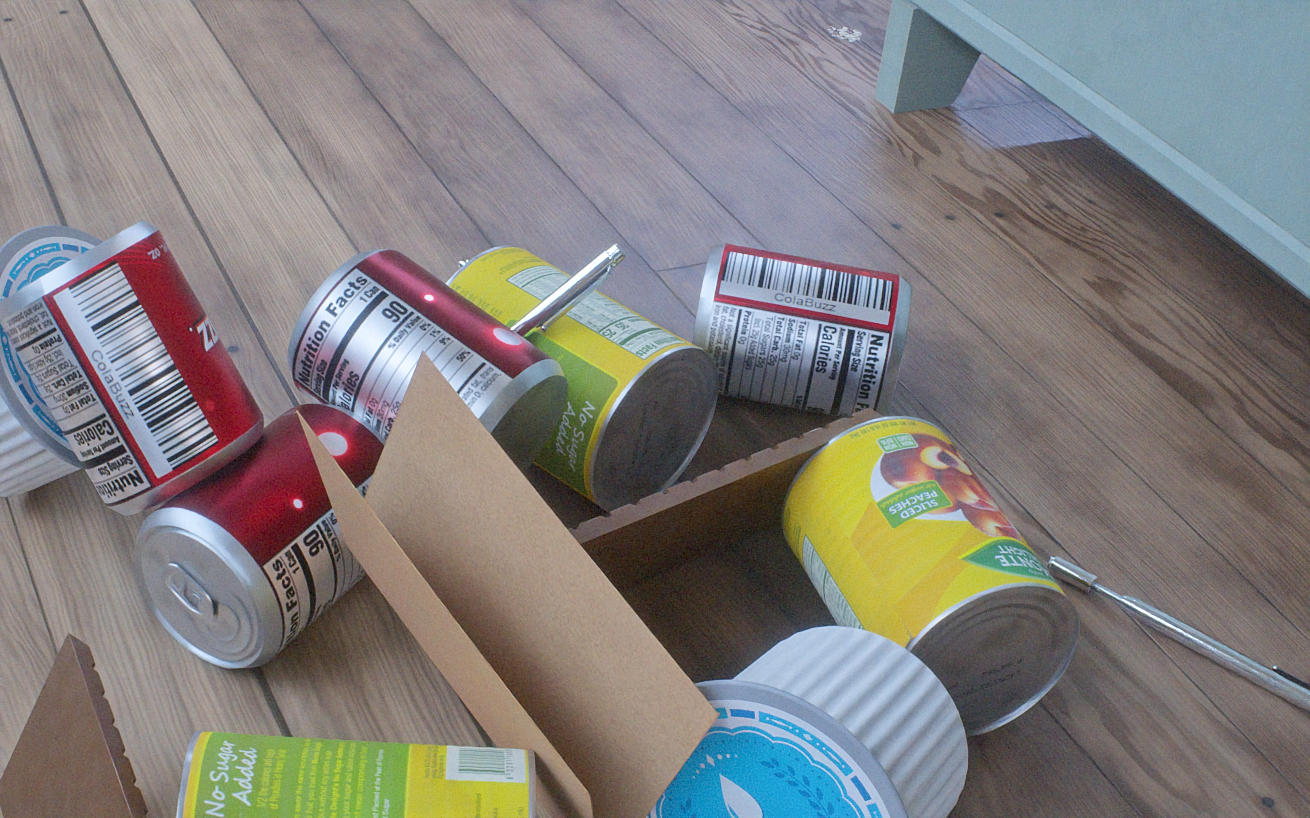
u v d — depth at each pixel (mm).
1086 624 712
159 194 908
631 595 697
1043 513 769
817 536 668
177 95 1001
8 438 649
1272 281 967
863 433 677
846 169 1012
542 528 548
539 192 950
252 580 601
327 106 1007
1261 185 827
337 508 598
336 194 926
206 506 608
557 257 897
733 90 1081
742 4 1195
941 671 624
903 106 1081
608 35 1128
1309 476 815
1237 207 837
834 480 669
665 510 637
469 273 741
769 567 720
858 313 768
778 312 768
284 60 1051
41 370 610
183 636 636
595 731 558
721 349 772
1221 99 839
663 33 1140
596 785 566
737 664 672
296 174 939
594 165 981
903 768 532
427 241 897
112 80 1010
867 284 777
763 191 979
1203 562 753
